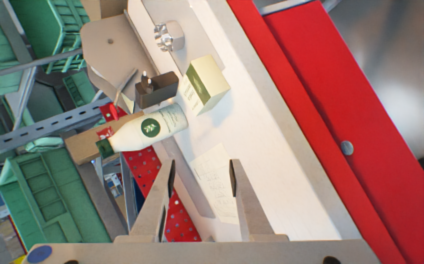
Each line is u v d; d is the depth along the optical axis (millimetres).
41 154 913
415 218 406
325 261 94
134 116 912
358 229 335
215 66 382
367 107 434
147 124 550
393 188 407
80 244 102
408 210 405
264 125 351
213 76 376
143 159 1009
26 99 1536
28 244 1086
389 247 343
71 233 862
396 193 407
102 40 597
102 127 870
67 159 962
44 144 2569
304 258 97
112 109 543
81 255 97
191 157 679
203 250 100
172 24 424
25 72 1369
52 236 834
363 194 351
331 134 396
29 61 1280
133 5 571
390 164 418
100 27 603
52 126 951
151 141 553
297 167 329
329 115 405
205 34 378
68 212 881
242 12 367
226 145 475
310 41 432
